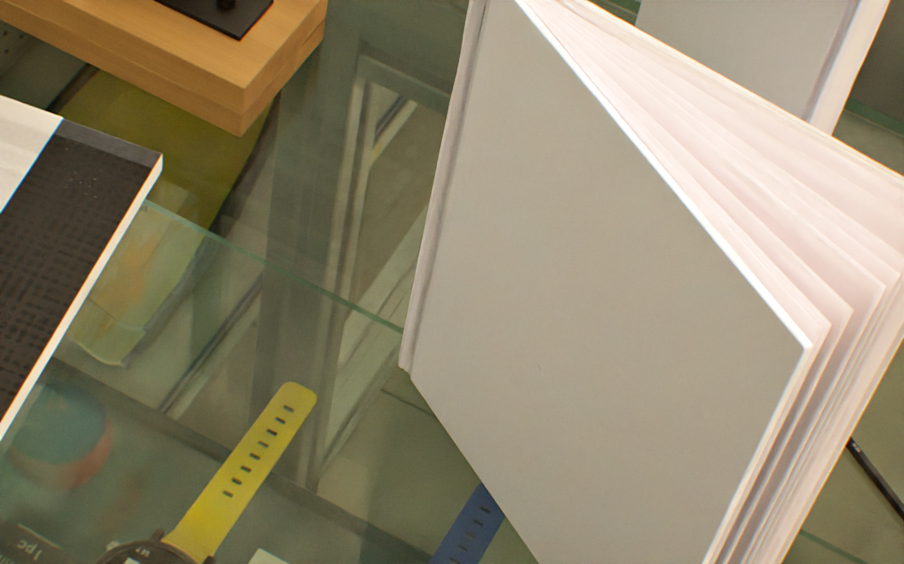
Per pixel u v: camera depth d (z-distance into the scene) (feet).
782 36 2.200
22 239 2.431
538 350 2.093
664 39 2.604
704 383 1.821
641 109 1.820
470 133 2.051
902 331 1.915
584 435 2.070
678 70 1.863
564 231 1.950
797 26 2.156
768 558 2.276
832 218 1.784
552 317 2.038
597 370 1.993
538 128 1.922
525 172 1.977
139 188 2.507
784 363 1.694
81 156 2.527
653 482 1.975
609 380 1.979
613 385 1.975
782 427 1.862
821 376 1.849
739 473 1.823
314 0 2.674
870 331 1.805
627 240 1.850
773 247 1.752
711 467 1.864
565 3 1.892
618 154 1.809
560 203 1.937
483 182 2.065
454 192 2.133
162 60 2.596
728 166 1.798
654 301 1.847
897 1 3.064
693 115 1.836
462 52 1.997
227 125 2.626
